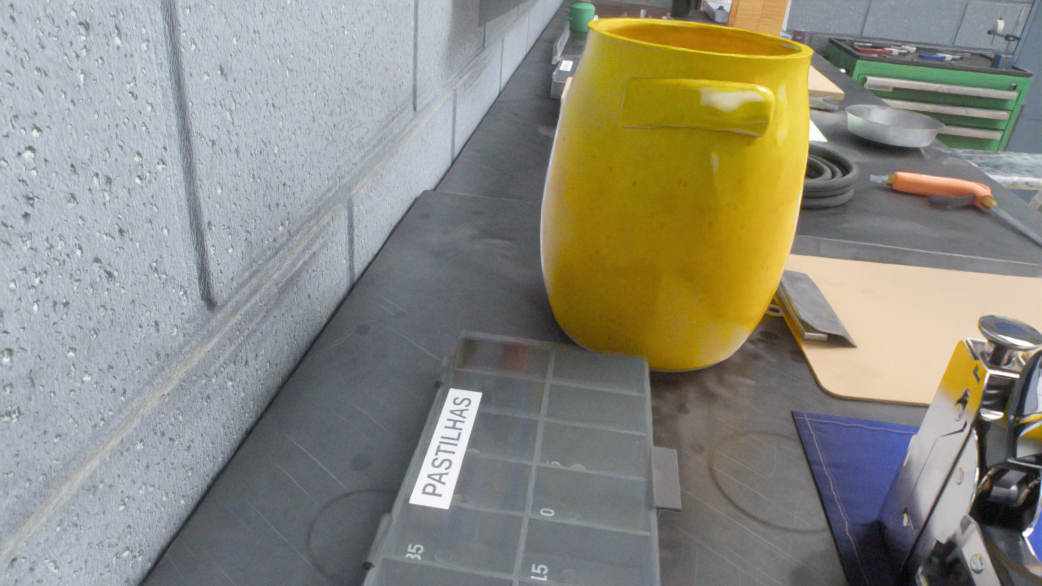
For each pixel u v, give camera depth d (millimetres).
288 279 452
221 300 366
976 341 322
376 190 615
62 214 245
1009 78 2763
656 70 406
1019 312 607
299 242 469
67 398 259
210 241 347
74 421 265
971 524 288
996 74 2768
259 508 357
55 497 264
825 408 468
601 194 438
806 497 393
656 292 444
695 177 412
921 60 2892
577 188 451
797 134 428
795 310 534
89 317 266
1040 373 276
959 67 2770
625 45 414
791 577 343
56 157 239
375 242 633
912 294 622
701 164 410
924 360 525
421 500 329
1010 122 2834
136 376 300
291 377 455
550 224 485
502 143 1000
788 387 487
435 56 765
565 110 466
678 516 374
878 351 532
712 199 417
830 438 438
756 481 402
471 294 569
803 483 403
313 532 346
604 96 428
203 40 317
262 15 369
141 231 291
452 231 673
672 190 417
